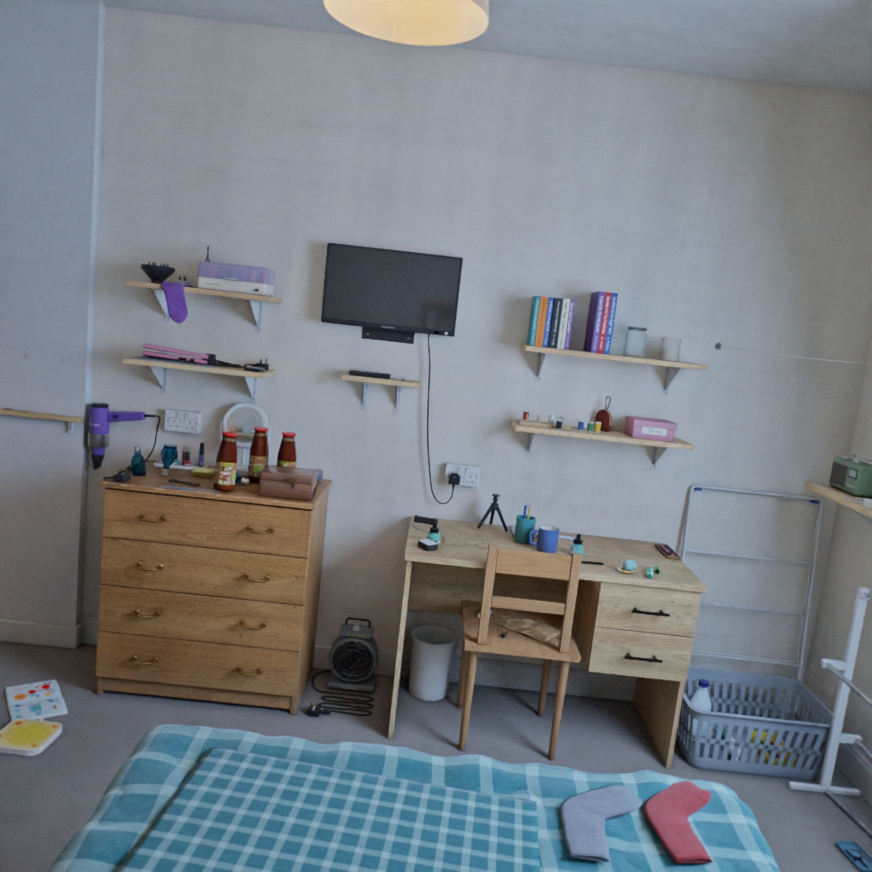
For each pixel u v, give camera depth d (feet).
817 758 9.577
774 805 9.048
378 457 10.770
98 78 9.894
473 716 10.304
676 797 5.647
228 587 9.520
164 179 10.221
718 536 10.908
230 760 5.527
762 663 11.191
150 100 10.072
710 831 5.381
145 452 10.782
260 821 4.918
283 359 10.571
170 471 10.184
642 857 5.041
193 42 9.961
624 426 10.679
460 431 10.706
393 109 10.067
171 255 10.370
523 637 9.413
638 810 5.536
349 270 10.142
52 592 10.898
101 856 4.489
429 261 10.117
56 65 9.831
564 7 8.368
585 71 9.980
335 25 9.643
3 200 10.088
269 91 10.045
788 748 9.536
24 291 10.264
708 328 10.468
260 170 10.195
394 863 4.675
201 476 10.095
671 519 10.876
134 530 9.418
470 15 5.470
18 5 9.728
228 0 9.230
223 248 10.351
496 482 10.812
